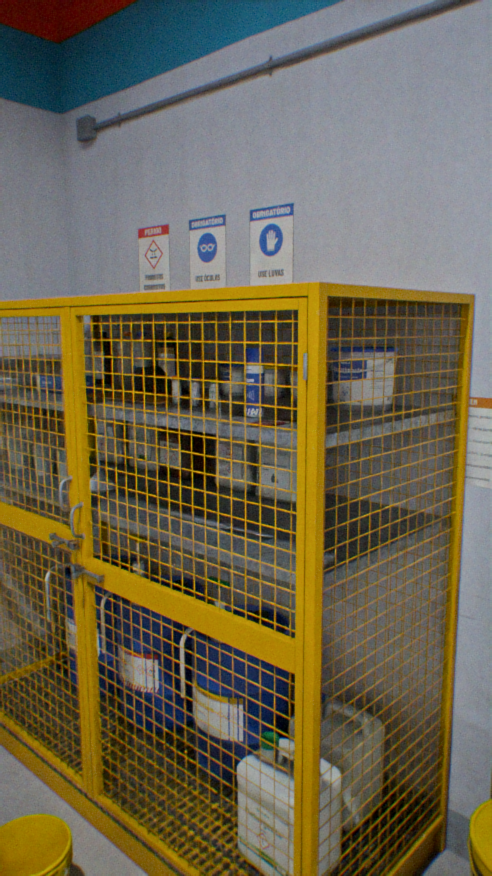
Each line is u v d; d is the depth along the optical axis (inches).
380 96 83.61
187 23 104.61
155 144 113.20
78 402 83.70
